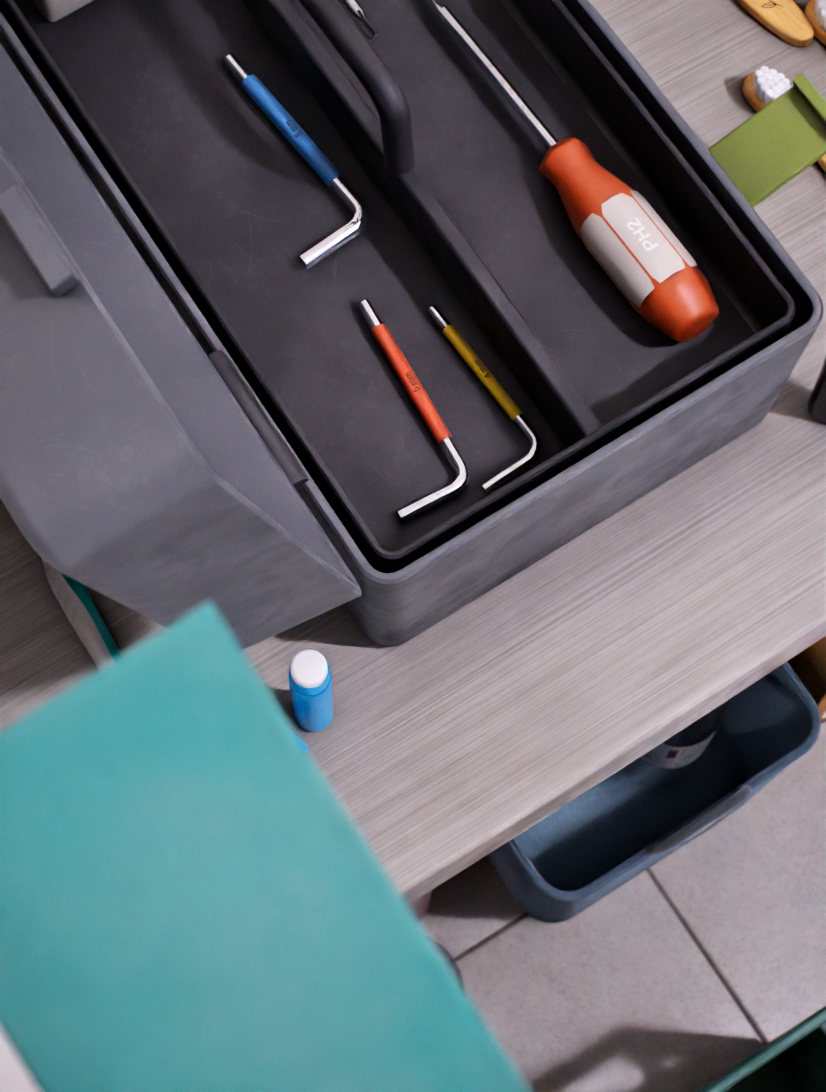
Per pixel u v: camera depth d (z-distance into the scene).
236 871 0.293
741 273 0.868
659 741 0.921
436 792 0.885
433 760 0.889
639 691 0.899
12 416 0.621
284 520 0.805
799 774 1.788
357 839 0.294
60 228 0.842
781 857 1.767
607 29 0.877
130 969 0.289
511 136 0.906
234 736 0.298
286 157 0.901
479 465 0.860
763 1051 1.399
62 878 0.293
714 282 0.886
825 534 0.921
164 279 0.845
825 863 1.765
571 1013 1.726
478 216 0.894
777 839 1.771
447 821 0.882
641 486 0.901
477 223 0.893
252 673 0.301
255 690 0.300
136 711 0.299
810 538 0.921
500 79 0.899
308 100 0.910
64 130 0.869
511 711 0.896
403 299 0.882
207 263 0.886
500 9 0.925
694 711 0.906
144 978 0.289
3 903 0.292
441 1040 0.285
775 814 1.778
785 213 0.969
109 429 0.612
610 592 0.912
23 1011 0.287
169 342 0.826
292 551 0.702
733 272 0.875
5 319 0.625
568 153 0.879
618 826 1.770
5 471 0.620
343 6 0.925
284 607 0.759
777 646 0.906
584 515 0.886
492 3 0.926
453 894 1.755
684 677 0.901
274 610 0.757
